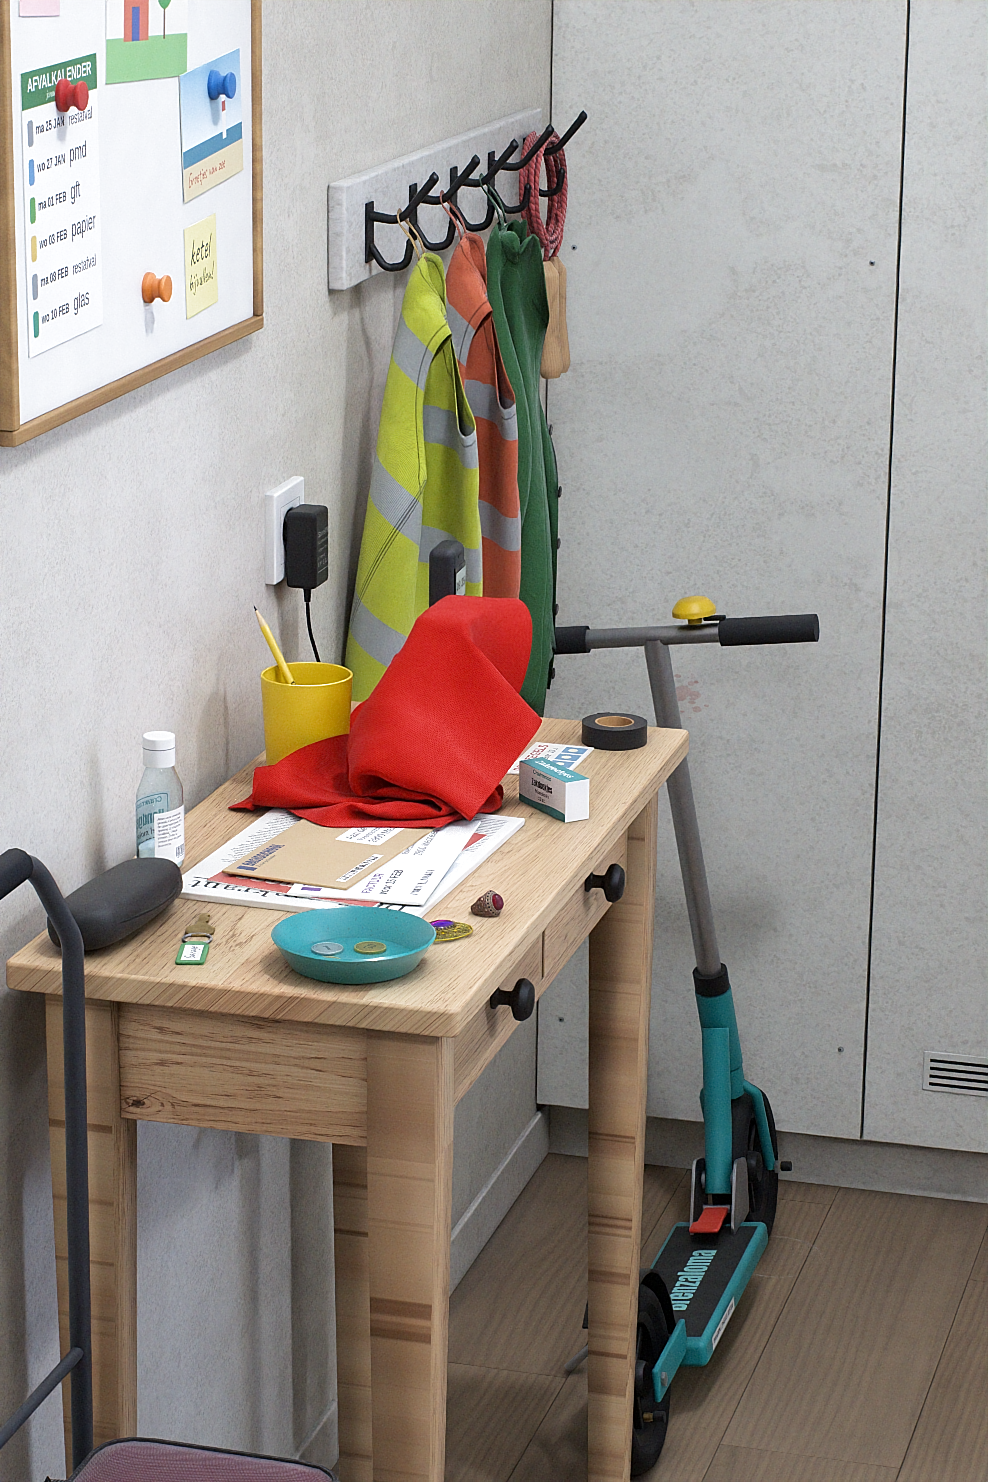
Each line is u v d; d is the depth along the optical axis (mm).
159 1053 2697
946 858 4189
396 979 2640
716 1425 3774
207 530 3079
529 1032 4361
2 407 2612
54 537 2743
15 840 2719
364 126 3412
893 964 4242
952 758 4154
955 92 3948
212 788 3149
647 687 4233
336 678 3118
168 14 2857
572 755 3203
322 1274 3600
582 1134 4467
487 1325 4003
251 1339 3392
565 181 3976
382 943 2695
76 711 2819
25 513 2683
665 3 4009
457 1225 4097
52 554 2742
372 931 2714
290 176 3213
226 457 3111
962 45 3932
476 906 2778
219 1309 3291
